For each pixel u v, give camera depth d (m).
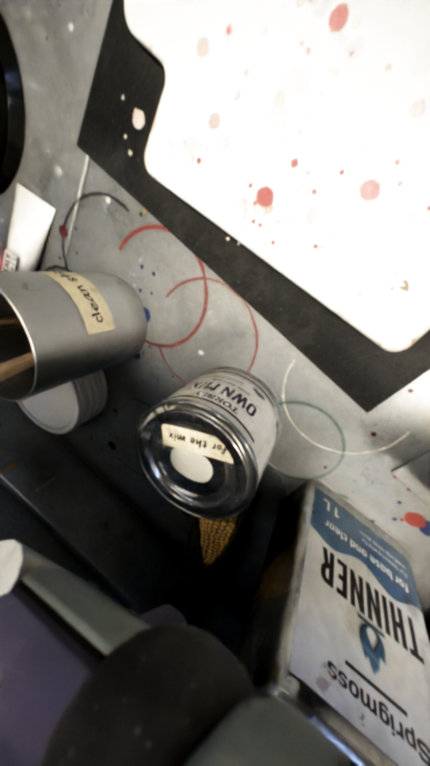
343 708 0.128
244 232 0.189
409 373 0.189
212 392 0.194
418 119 0.138
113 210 0.235
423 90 0.134
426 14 0.125
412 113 0.138
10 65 0.217
